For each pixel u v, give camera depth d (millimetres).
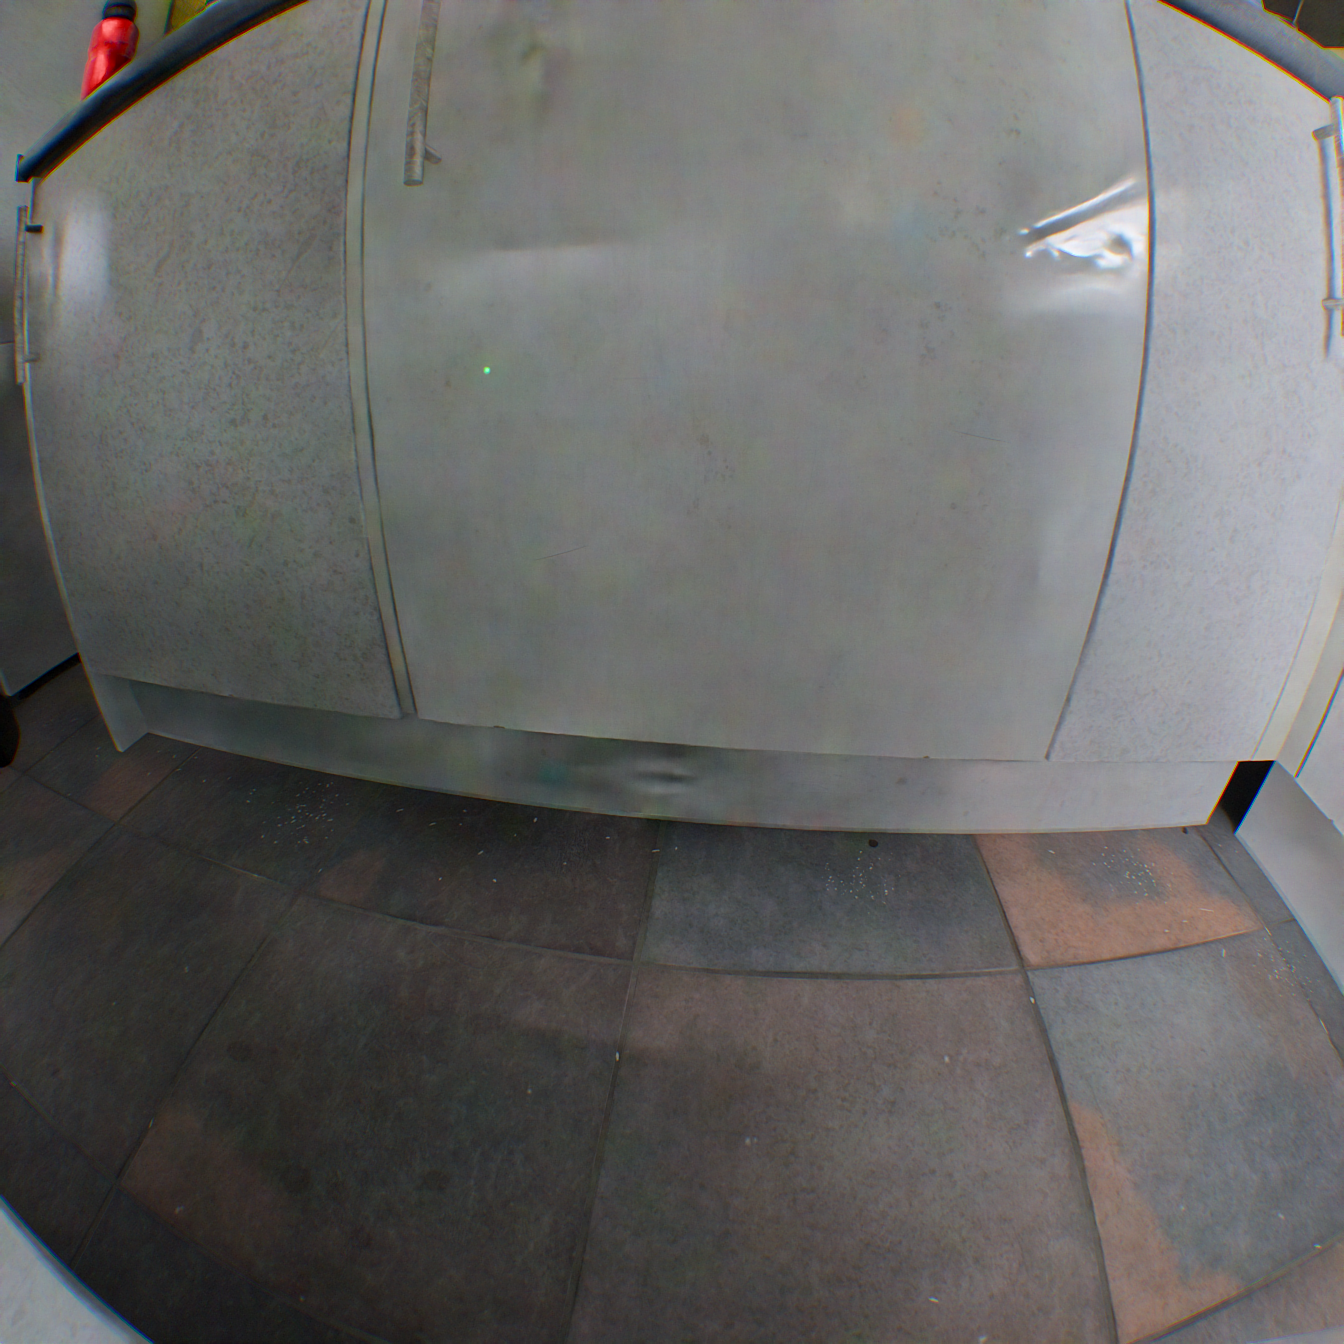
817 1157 297
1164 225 264
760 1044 383
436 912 483
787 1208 264
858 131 279
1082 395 337
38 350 364
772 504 402
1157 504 361
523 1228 245
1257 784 619
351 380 385
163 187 295
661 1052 376
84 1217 126
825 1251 234
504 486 414
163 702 649
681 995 423
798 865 559
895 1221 247
